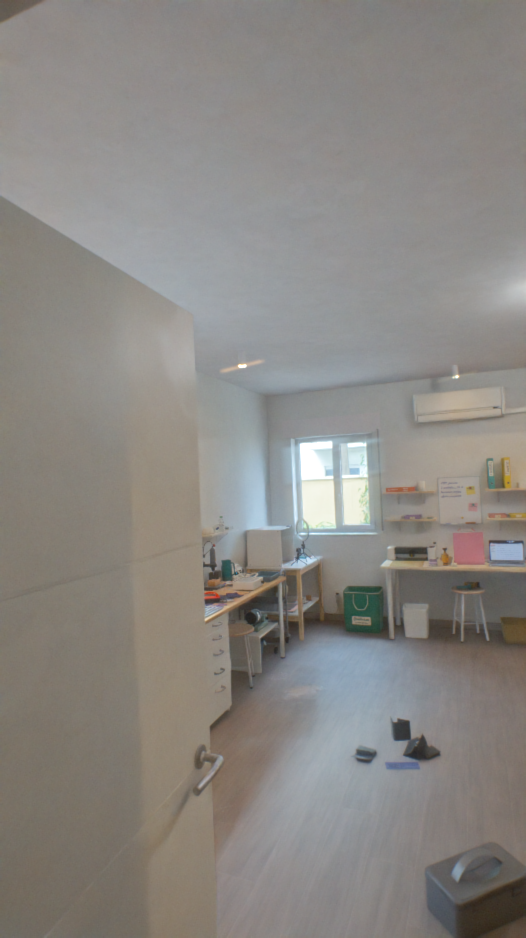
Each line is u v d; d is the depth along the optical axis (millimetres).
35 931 725
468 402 5353
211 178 1808
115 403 964
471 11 1200
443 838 2336
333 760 3026
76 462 855
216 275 2646
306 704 3801
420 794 2666
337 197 1965
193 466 1241
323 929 1890
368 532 6069
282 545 5831
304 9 1176
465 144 1683
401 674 4297
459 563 5104
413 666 4466
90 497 883
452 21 1224
